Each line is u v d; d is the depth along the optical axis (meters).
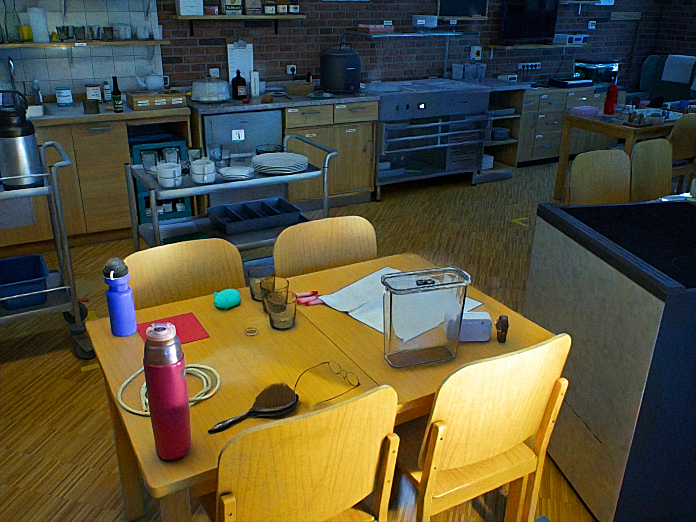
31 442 2.517
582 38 6.495
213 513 1.586
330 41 5.427
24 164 2.649
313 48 5.372
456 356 1.754
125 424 1.462
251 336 1.839
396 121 6.021
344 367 1.695
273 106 4.631
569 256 2.213
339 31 5.435
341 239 2.393
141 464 1.340
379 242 4.573
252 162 3.018
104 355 1.733
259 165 2.988
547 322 2.396
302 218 3.319
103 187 4.313
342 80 5.000
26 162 2.652
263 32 5.111
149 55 4.734
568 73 6.947
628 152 4.872
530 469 1.818
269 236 3.087
